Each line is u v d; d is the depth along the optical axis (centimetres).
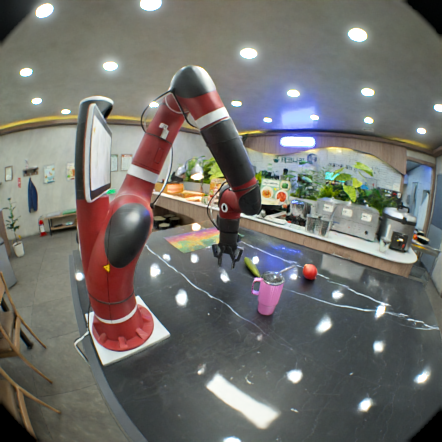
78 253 81.5
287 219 164.6
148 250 97.9
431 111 81.7
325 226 116.1
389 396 13.5
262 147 528.3
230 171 45.9
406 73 60.8
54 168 272.6
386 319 42.4
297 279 77.2
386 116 180.2
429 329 25.9
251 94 254.9
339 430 11.9
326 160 409.8
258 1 54.6
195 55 143.7
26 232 239.2
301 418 18.8
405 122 160.2
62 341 82.2
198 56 146.2
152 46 114.7
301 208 155.8
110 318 33.7
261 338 45.2
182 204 240.0
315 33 78.5
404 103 114.5
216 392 27.9
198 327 48.8
